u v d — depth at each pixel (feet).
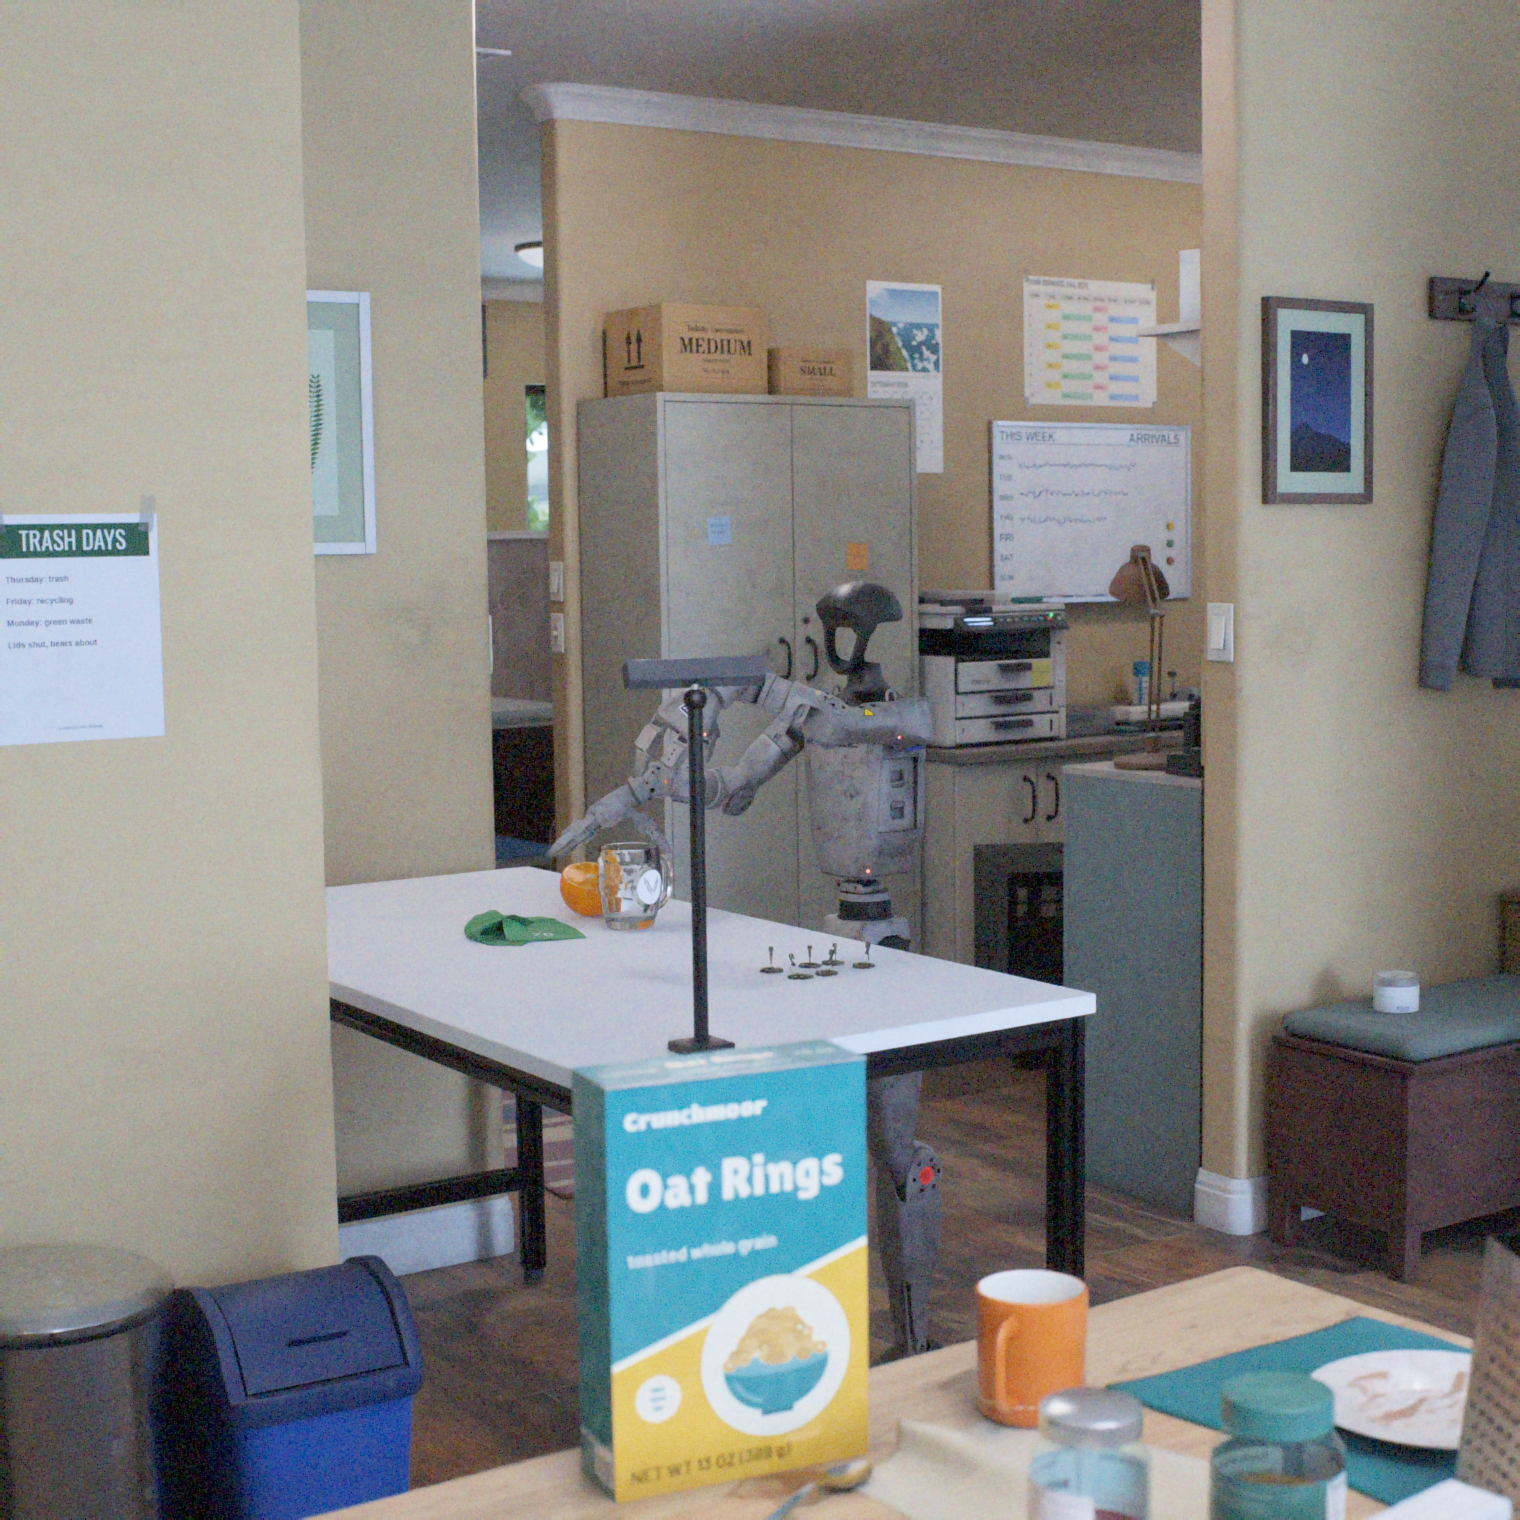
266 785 9.898
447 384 14.423
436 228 14.307
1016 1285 5.746
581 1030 9.549
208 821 9.763
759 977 10.650
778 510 21.708
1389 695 15.624
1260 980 15.106
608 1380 5.135
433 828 14.578
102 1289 8.706
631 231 22.363
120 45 9.320
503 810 31.870
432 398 14.372
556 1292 14.225
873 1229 15.436
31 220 9.171
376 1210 13.812
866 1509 5.092
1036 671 23.329
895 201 24.099
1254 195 14.605
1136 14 19.046
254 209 9.690
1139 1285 14.162
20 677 9.273
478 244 14.488
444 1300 14.096
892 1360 12.528
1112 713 24.228
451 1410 12.280
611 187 22.206
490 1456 11.645
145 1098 9.686
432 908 12.808
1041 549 25.478
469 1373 12.835
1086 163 25.458
